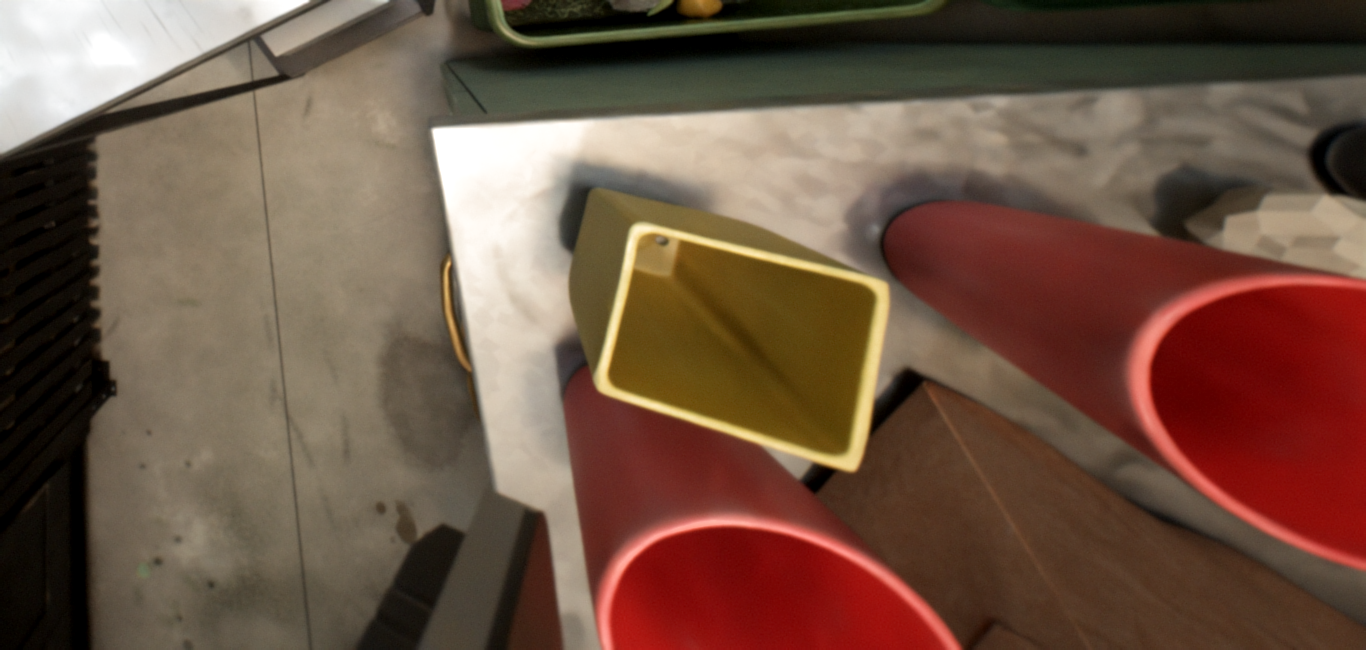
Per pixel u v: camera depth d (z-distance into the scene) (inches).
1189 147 8.26
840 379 6.14
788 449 5.91
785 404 6.60
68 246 43.60
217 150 47.77
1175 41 14.53
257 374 42.96
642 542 5.80
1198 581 6.12
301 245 44.39
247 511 40.97
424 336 40.93
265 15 12.34
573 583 8.74
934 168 8.89
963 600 6.22
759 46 27.99
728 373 7.08
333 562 39.02
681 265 9.11
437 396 39.87
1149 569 5.45
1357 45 11.13
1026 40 18.81
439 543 1.97
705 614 6.78
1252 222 7.24
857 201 9.01
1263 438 5.89
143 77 12.67
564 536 8.90
